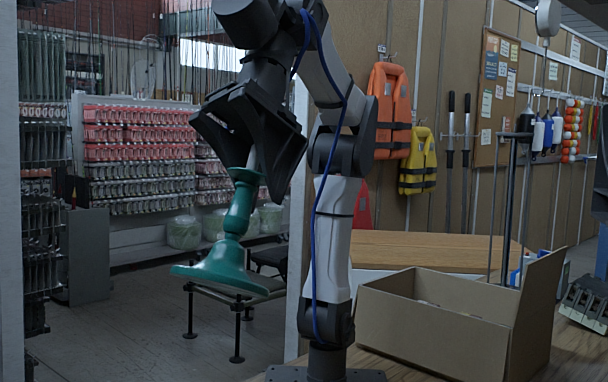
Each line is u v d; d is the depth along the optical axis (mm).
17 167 1594
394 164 3127
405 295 1180
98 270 3683
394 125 2867
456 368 905
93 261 3648
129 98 4380
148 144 4461
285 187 583
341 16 2617
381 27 2876
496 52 3946
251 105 547
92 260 3642
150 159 4620
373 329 1013
